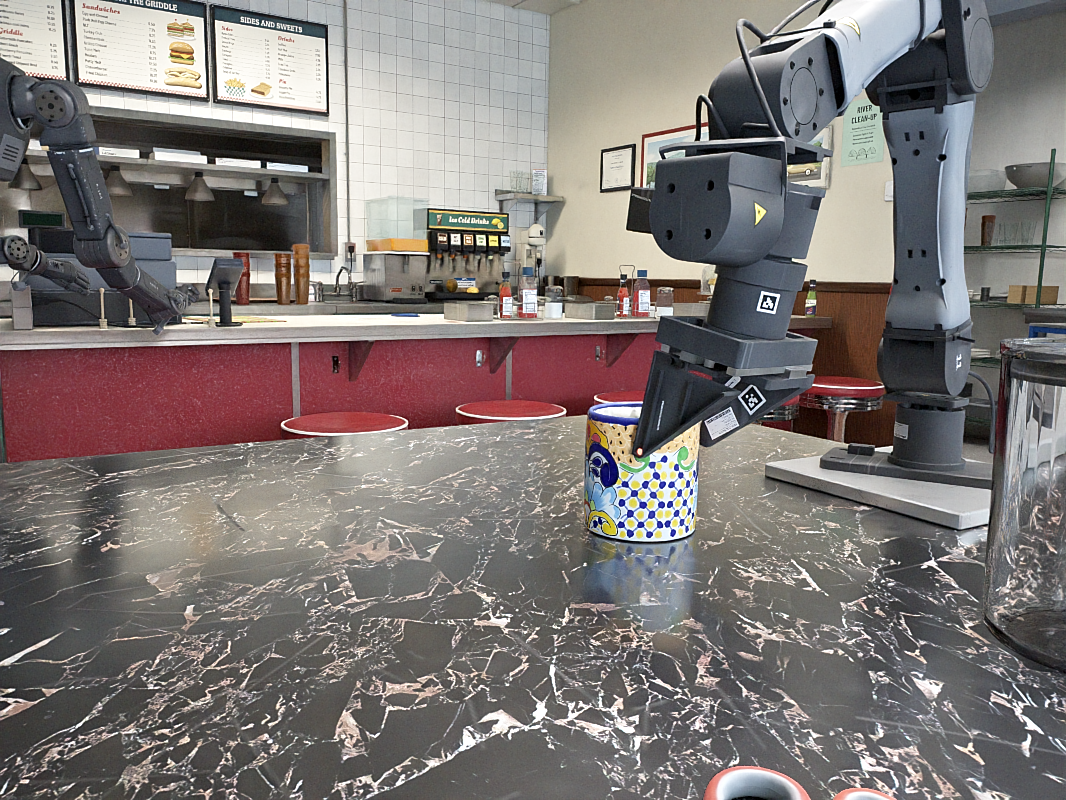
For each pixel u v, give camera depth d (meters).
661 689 0.415
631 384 3.564
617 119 5.143
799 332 3.984
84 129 1.778
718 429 0.671
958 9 0.660
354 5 4.939
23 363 2.355
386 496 0.767
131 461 0.889
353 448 0.975
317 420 2.394
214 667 0.430
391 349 2.950
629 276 5.147
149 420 2.552
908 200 0.750
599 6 5.214
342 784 0.333
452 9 5.273
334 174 5.006
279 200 4.958
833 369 3.960
